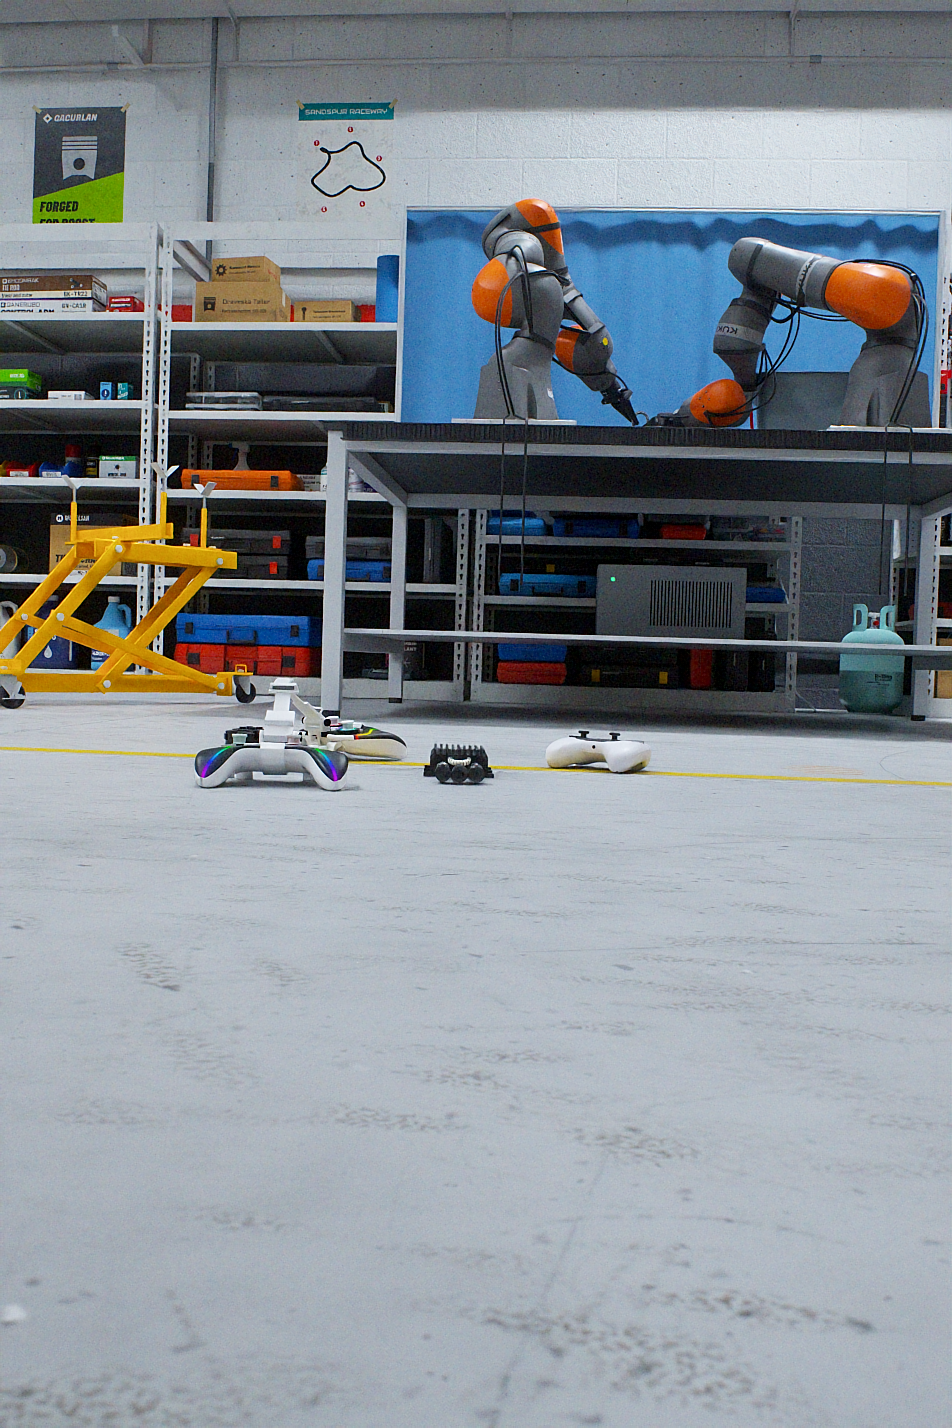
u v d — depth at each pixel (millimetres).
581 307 3744
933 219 4440
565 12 5455
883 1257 353
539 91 5478
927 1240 365
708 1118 461
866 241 4452
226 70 5592
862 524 5433
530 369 3361
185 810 1312
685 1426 271
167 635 5714
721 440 3209
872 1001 632
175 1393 277
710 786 1757
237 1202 378
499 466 3864
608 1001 619
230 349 5334
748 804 1538
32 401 5031
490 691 4919
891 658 4959
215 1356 293
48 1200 374
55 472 5071
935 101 5336
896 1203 390
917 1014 610
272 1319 311
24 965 651
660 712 4495
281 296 5168
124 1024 555
